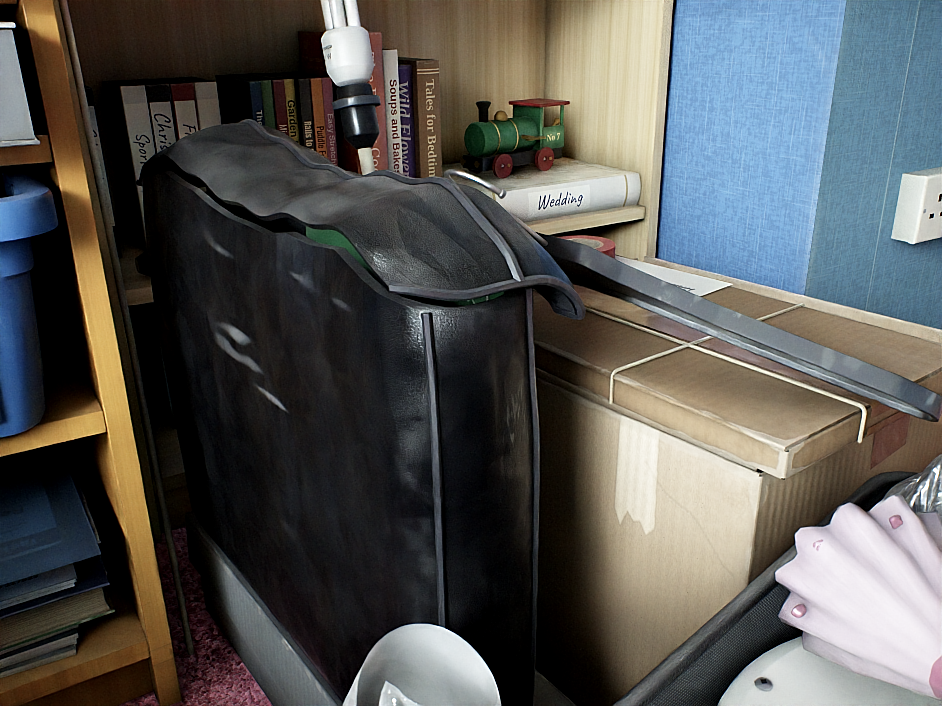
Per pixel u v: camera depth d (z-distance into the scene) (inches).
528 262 17.02
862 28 37.73
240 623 29.22
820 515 20.92
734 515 19.34
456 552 17.70
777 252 42.45
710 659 15.66
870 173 41.29
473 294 15.98
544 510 24.69
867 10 37.54
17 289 22.02
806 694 15.27
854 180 40.82
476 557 17.93
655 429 20.61
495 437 17.20
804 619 15.44
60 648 27.39
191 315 24.91
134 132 37.68
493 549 18.12
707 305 19.92
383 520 17.87
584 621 24.55
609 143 49.49
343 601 20.88
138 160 38.12
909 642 13.37
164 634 28.17
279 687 27.01
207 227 22.45
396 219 16.76
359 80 31.32
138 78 41.36
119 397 24.93
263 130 24.85
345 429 18.13
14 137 19.98
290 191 20.50
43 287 36.06
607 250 29.51
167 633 28.22
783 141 40.82
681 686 15.03
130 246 40.96
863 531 15.05
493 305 16.62
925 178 41.68
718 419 18.97
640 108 46.73
